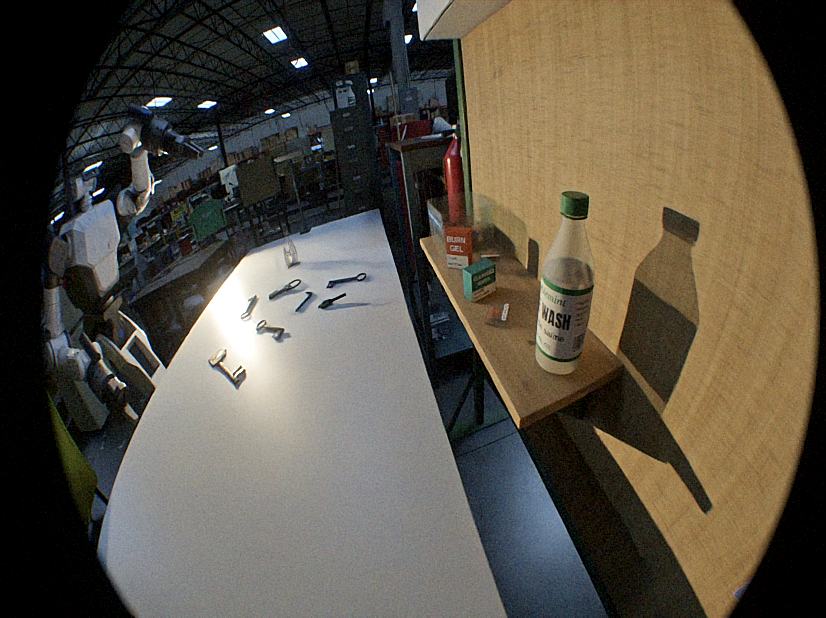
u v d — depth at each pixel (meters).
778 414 0.098
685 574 0.190
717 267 0.174
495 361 0.392
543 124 0.412
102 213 0.465
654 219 0.248
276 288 0.910
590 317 0.404
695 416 0.214
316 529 0.302
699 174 0.174
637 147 0.246
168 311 2.955
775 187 0.088
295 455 0.395
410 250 2.338
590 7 0.228
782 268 0.095
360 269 0.912
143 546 0.215
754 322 0.134
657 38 0.163
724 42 0.088
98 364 0.372
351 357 0.570
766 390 0.117
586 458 0.457
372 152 3.774
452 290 0.561
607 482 0.393
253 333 0.699
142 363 0.702
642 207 0.262
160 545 0.232
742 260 0.142
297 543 0.285
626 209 0.289
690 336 0.220
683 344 0.231
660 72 0.178
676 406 0.245
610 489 0.385
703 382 0.203
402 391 0.481
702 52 0.119
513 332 0.435
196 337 0.732
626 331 0.327
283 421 0.451
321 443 0.411
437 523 0.302
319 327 0.676
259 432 0.433
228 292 0.975
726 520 0.145
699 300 0.203
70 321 0.999
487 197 0.716
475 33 0.534
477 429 1.286
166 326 2.730
